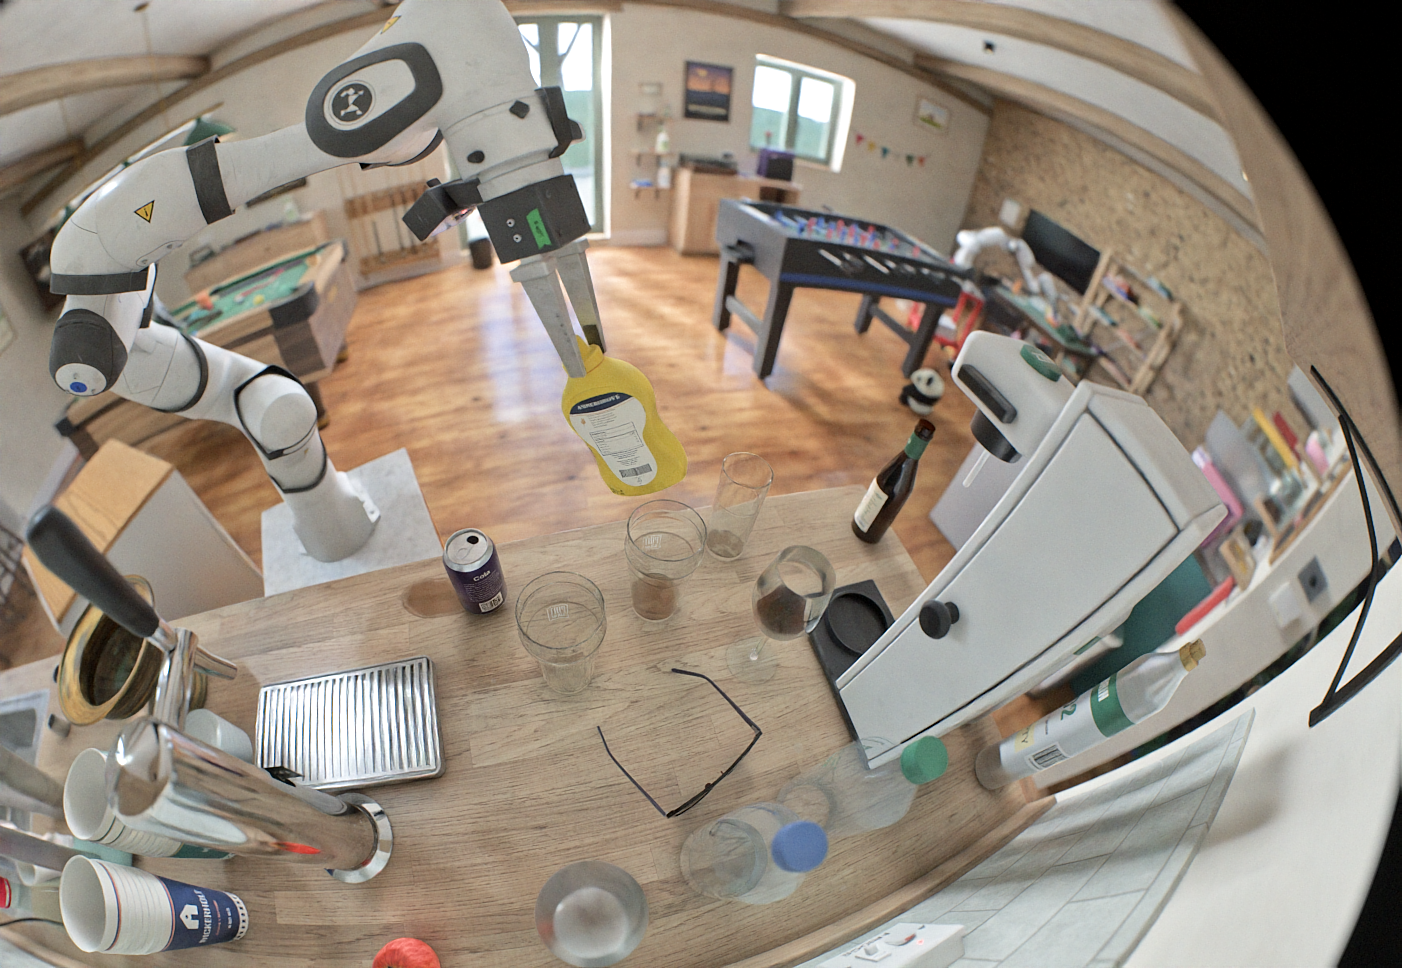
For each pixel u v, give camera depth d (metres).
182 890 0.322
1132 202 1.242
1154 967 0.058
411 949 0.369
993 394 0.247
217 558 1.373
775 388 2.442
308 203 2.721
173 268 2.608
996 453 0.294
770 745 0.529
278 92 1.758
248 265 2.694
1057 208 2.165
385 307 3.222
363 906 0.432
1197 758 0.166
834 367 2.614
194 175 0.206
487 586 0.573
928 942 0.215
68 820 0.241
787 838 0.257
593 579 0.658
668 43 2.108
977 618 0.304
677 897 0.443
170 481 1.096
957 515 1.746
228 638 0.615
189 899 0.322
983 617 0.297
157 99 1.219
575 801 0.503
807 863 0.248
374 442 2.247
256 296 1.838
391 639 0.614
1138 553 0.152
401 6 0.141
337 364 2.752
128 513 0.990
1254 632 0.353
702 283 3.276
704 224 3.369
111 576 0.195
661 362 2.564
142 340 0.360
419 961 0.360
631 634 0.612
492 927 0.428
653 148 3.008
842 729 0.534
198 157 0.196
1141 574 0.152
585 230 0.333
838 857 0.452
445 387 2.480
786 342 2.759
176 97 1.295
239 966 0.369
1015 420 0.244
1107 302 2.169
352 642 0.611
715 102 2.613
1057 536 0.215
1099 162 1.310
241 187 0.259
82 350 0.251
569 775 0.519
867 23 1.544
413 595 0.649
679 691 0.570
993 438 0.288
